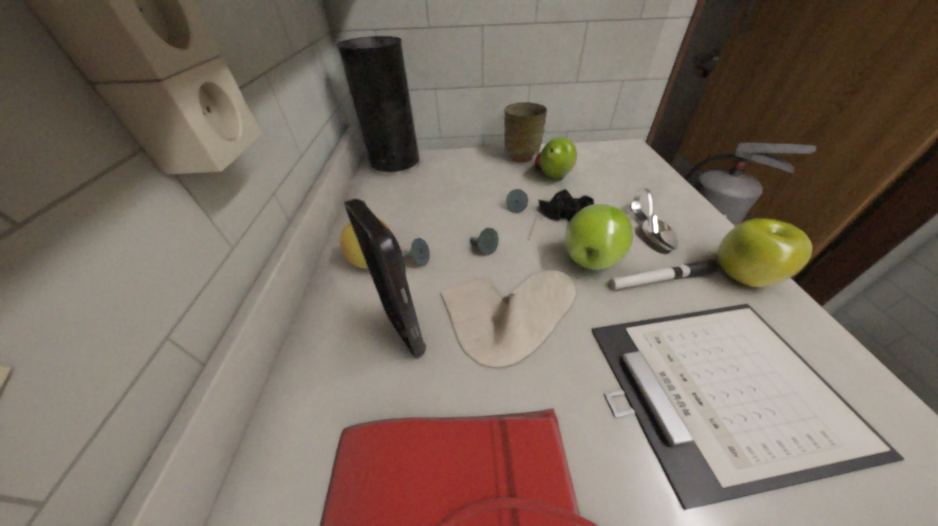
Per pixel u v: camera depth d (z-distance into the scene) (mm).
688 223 470
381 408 287
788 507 229
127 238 204
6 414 147
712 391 287
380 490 228
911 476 240
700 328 335
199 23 220
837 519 223
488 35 587
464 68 622
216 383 247
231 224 296
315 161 475
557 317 351
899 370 1161
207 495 233
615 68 639
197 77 216
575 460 253
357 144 623
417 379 306
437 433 261
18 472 149
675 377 297
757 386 289
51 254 166
